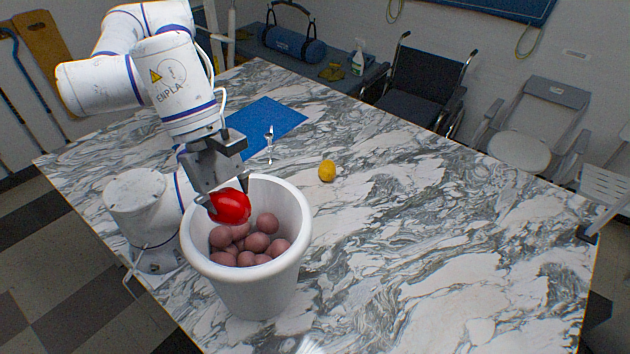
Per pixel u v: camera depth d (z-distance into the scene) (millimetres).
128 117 1566
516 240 1113
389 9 2433
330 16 2837
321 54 2680
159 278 971
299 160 1376
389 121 1594
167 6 1035
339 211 1185
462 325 905
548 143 2296
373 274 1010
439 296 964
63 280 1871
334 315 917
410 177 1319
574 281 1009
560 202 1242
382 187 1276
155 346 1635
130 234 868
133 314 1745
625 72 1837
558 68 2023
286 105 1673
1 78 2041
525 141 2144
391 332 888
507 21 2055
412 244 1091
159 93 515
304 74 2556
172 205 857
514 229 1146
